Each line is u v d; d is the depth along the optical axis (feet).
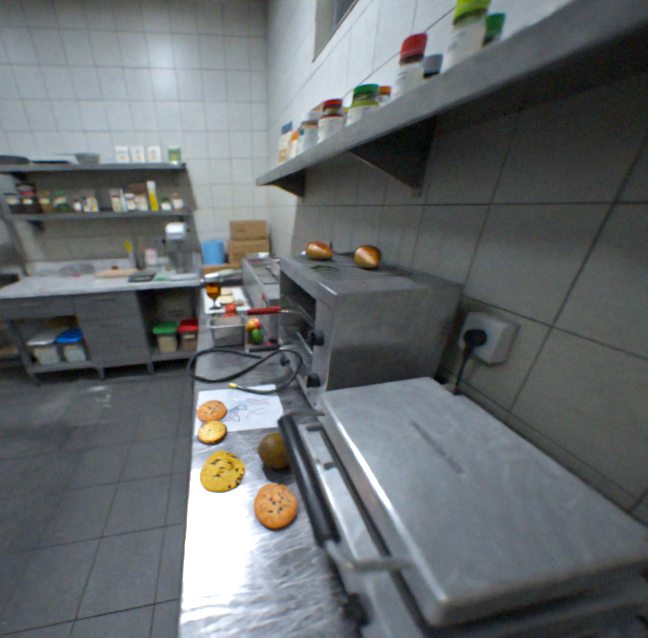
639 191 1.252
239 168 8.305
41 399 7.604
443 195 2.288
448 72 1.133
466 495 1.100
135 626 3.407
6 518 4.664
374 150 2.347
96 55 6.794
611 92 1.308
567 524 0.985
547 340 1.657
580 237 1.466
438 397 1.634
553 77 1.208
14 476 5.405
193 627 1.276
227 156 8.125
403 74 1.697
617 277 1.346
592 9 0.712
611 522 0.983
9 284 8.156
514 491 1.103
